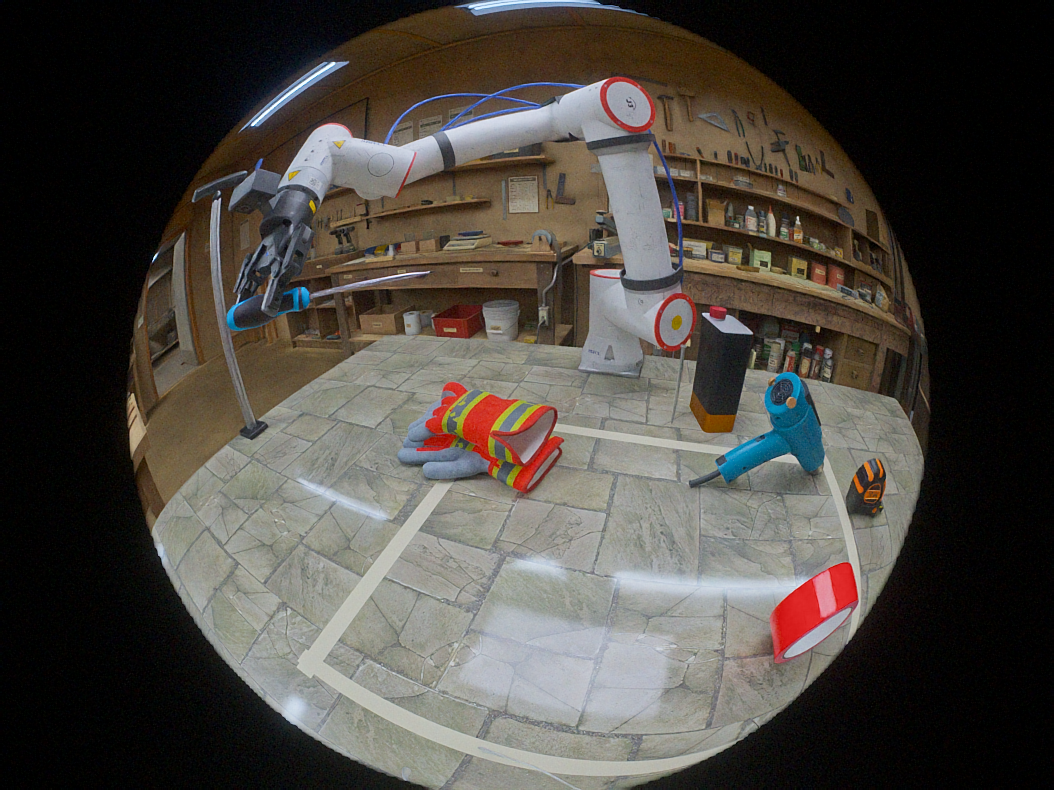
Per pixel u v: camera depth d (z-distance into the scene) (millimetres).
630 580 385
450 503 512
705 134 1821
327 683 244
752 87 1370
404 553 428
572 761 187
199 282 3154
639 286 648
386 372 919
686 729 198
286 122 2478
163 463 1618
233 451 607
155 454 1691
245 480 530
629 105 447
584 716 239
